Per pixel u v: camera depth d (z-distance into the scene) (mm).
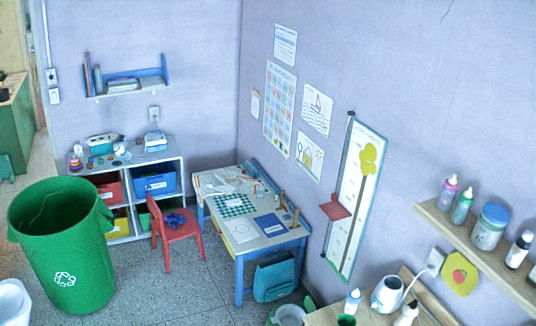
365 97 1595
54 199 2236
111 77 2466
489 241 960
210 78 2835
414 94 1322
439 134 1244
